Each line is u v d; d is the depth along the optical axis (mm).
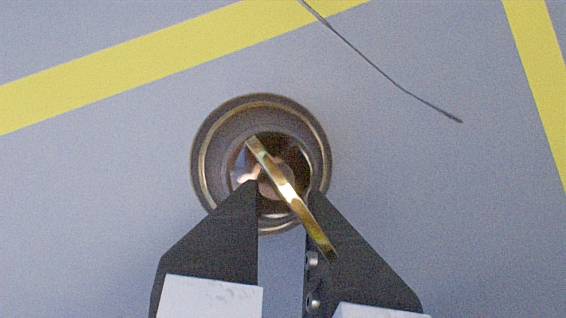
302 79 265
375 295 137
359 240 160
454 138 274
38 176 254
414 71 270
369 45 267
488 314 281
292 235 268
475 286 280
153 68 257
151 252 261
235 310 114
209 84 260
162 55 257
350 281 140
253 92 262
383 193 272
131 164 258
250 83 262
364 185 271
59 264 257
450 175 275
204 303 113
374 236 273
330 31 265
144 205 260
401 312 124
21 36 250
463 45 272
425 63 271
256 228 154
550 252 283
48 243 256
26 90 251
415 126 272
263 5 260
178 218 262
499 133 277
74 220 257
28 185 254
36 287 257
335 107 267
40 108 252
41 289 257
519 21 274
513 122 277
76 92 254
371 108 269
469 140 275
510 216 280
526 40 275
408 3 268
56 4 251
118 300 261
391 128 271
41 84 252
